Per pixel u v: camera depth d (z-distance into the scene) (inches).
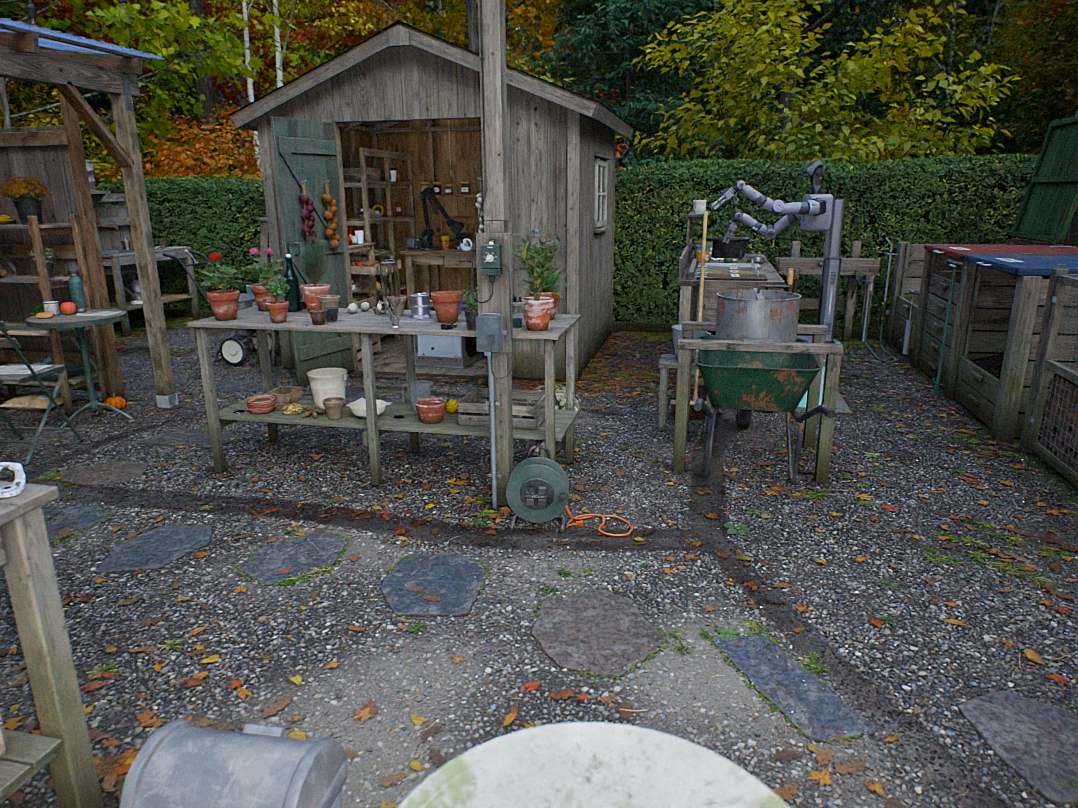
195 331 147.77
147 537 125.97
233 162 415.34
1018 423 169.98
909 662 91.31
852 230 284.91
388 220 280.79
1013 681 87.67
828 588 108.68
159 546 122.72
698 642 95.67
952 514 133.00
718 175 289.42
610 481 149.34
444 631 98.81
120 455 166.90
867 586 108.61
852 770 74.11
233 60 565.43
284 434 180.51
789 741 78.21
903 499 139.14
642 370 240.83
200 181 341.89
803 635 97.03
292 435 178.94
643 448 168.17
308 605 105.40
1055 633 97.13
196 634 98.43
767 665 90.57
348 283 236.68
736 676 88.86
